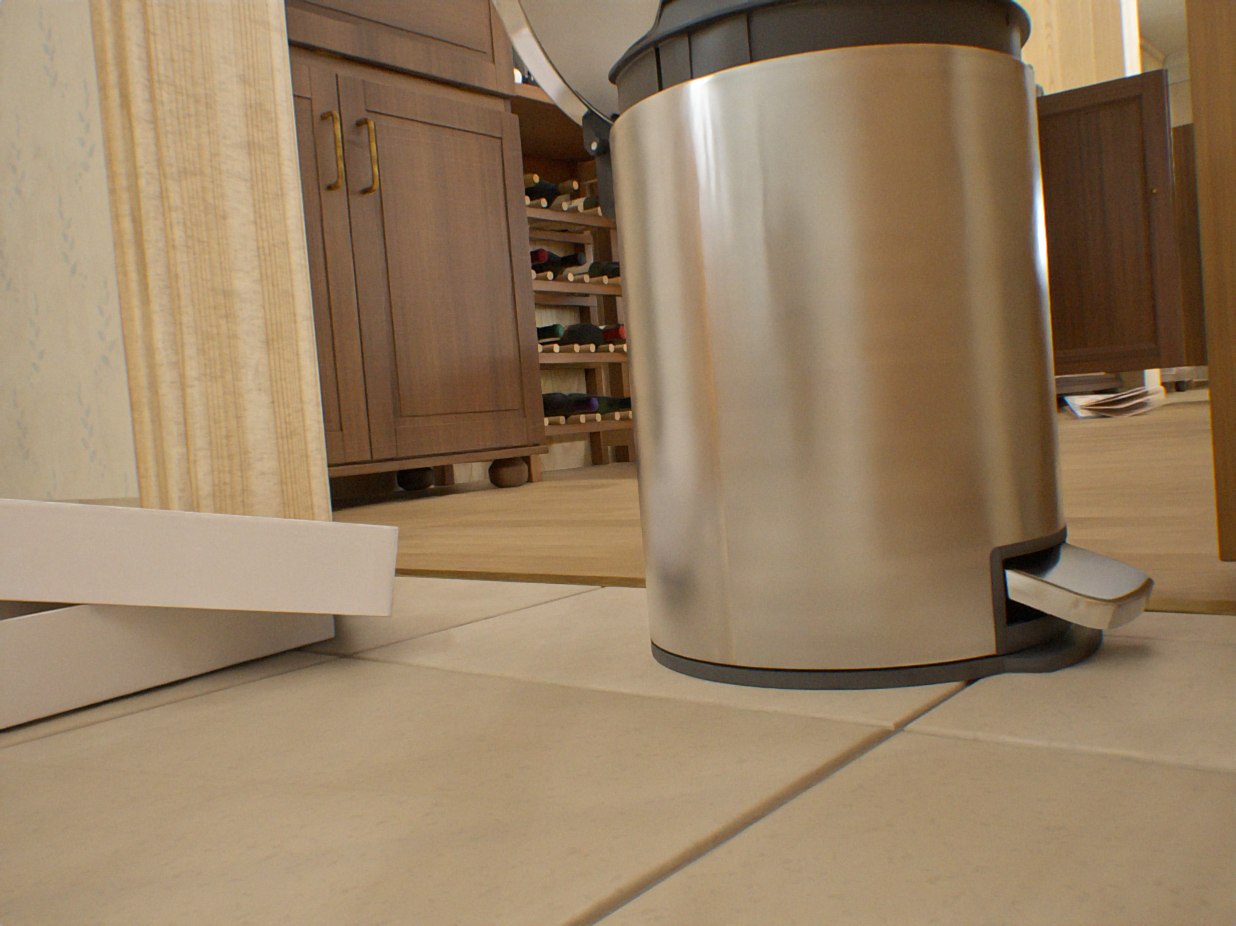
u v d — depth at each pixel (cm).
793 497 44.7
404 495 223.4
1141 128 399.8
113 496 113.2
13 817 37.1
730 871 28.0
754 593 45.8
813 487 44.3
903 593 44.0
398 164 196.4
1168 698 39.7
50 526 51.9
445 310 203.8
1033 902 25.0
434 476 253.6
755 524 45.5
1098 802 30.6
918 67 43.4
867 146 43.3
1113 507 100.1
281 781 38.7
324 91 184.5
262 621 60.7
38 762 43.8
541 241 286.1
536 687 49.5
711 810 32.3
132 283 103.9
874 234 43.4
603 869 28.7
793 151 43.7
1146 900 24.6
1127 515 93.4
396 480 246.0
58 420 120.1
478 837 31.7
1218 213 60.0
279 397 109.8
